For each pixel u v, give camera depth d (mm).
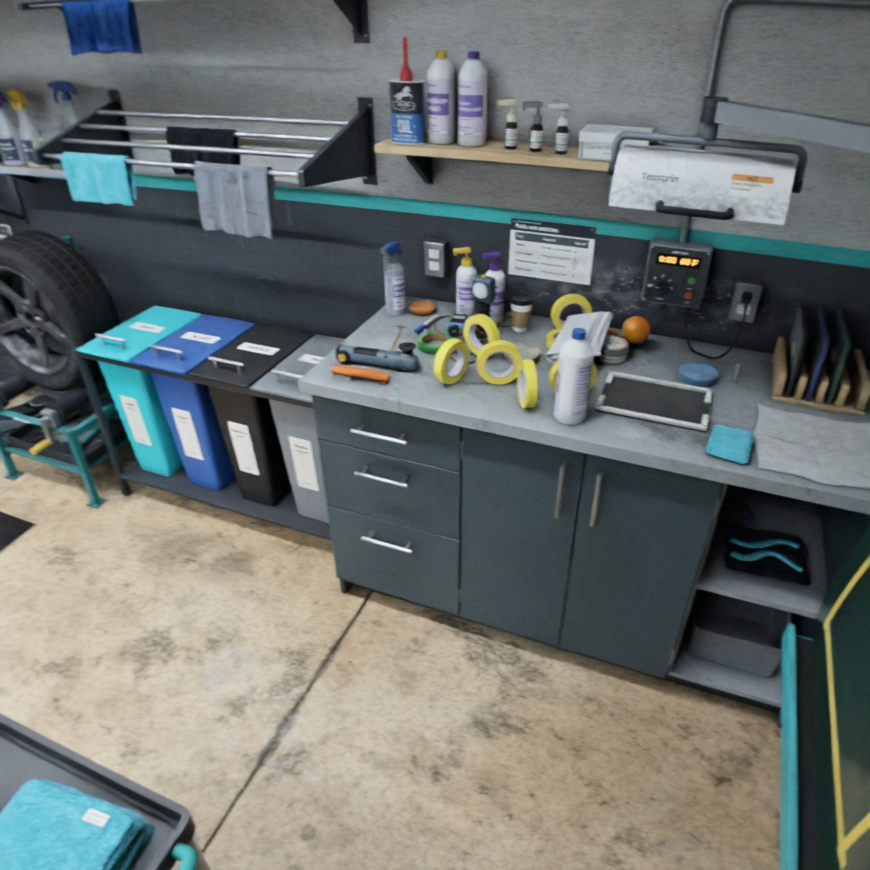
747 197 1338
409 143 1921
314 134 2162
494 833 1719
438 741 1936
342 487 2086
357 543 2201
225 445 2660
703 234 1874
